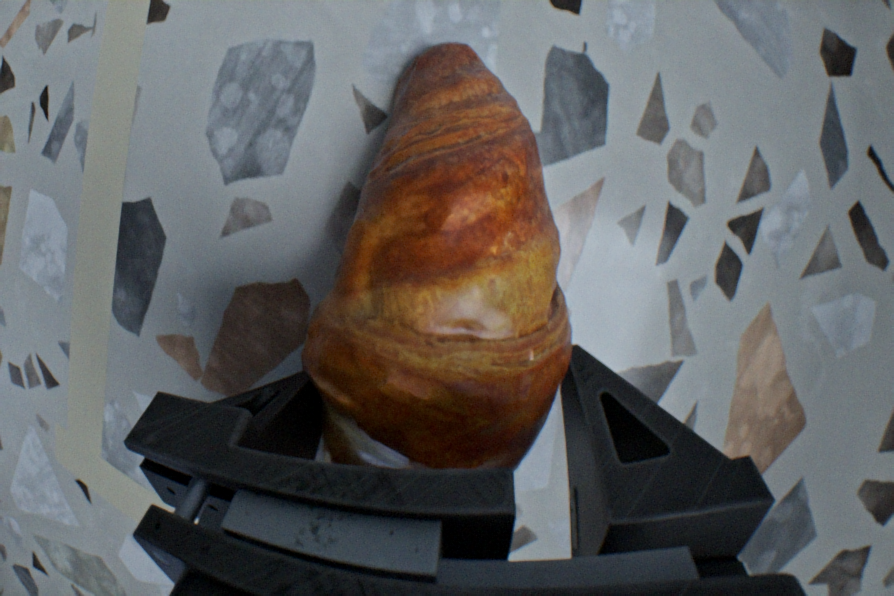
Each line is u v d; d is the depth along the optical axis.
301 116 0.127
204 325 0.138
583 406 0.053
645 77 0.076
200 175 0.142
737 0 0.057
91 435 0.160
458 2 0.106
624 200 0.079
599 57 0.085
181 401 0.086
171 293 0.145
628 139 0.079
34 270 0.181
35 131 0.184
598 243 0.082
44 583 0.180
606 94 0.083
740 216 0.055
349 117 0.121
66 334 0.169
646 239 0.074
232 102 0.139
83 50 0.172
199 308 0.140
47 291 0.176
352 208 0.118
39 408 0.178
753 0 0.053
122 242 0.156
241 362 0.131
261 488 0.057
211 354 0.136
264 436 0.078
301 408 0.096
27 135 0.187
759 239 0.050
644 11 0.076
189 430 0.076
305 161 0.126
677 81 0.070
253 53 0.136
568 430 0.061
